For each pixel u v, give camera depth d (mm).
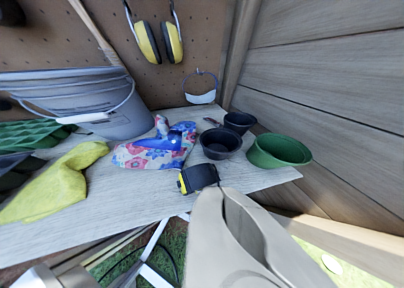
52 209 166
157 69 336
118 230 147
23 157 215
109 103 213
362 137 161
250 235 65
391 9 116
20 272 541
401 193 143
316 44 180
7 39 220
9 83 139
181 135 290
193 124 302
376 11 124
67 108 186
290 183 318
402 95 124
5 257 129
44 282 124
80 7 198
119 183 204
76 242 138
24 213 164
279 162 156
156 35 268
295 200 318
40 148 286
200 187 130
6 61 246
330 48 166
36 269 132
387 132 141
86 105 192
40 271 132
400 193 144
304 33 191
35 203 175
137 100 276
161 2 225
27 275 127
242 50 328
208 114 449
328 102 186
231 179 204
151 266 484
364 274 507
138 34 220
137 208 168
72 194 176
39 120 369
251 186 192
